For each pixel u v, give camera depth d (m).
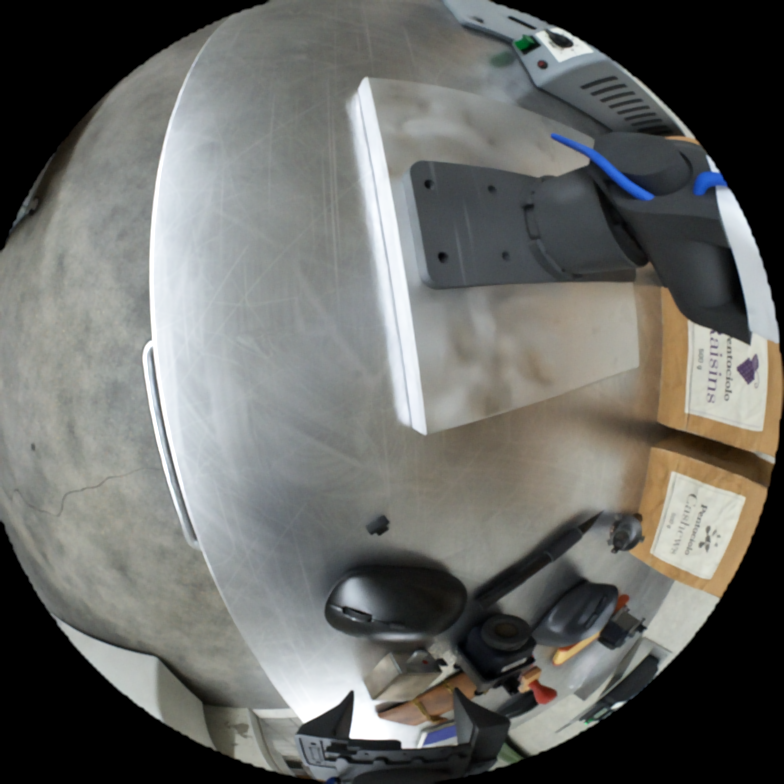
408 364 0.183
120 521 0.908
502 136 0.174
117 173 0.734
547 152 0.187
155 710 0.475
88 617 0.826
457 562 0.225
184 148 0.133
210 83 0.125
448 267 0.163
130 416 0.898
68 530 0.816
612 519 0.291
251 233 0.156
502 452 0.222
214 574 0.172
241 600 0.179
